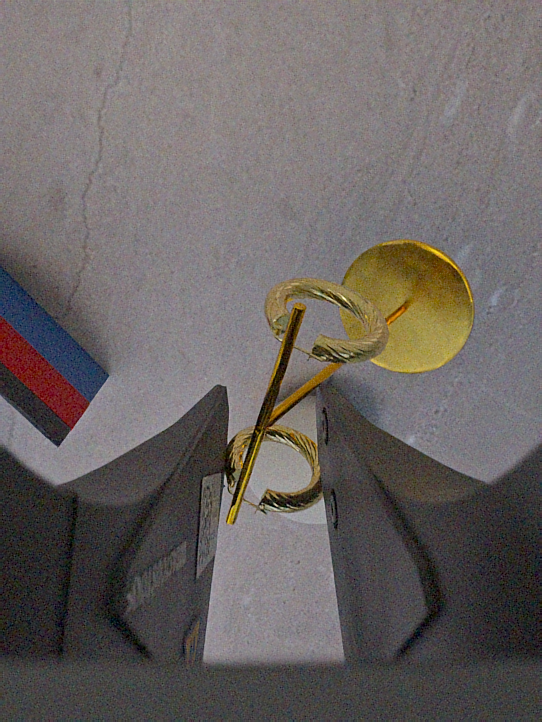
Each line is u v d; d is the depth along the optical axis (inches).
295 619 14.59
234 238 11.29
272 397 4.58
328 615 14.55
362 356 4.44
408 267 7.34
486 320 11.87
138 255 11.40
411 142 10.68
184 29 10.04
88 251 11.37
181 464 3.44
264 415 4.69
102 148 10.71
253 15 9.97
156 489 2.88
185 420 4.34
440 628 2.15
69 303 11.73
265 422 4.73
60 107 10.47
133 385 12.36
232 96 10.41
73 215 11.13
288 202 11.05
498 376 12.30
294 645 14.89
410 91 10.39
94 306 11.76
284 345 4.33
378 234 11.27
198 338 12.00
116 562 2.24
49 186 10.94
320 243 11.32
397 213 11.13
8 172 10.86
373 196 11.02
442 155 10.76
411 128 10.60
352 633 4.06
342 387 12.39
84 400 10.79
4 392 9.05
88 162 10.80
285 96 10.41
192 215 11.13
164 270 11.50
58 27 10.03
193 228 11.22
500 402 12.51
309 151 10.74
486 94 10.41
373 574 3.18
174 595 3.26
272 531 13.67
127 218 11.15
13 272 11.51
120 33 10.06
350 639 4.17
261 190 10.98
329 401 4.94
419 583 2.26
